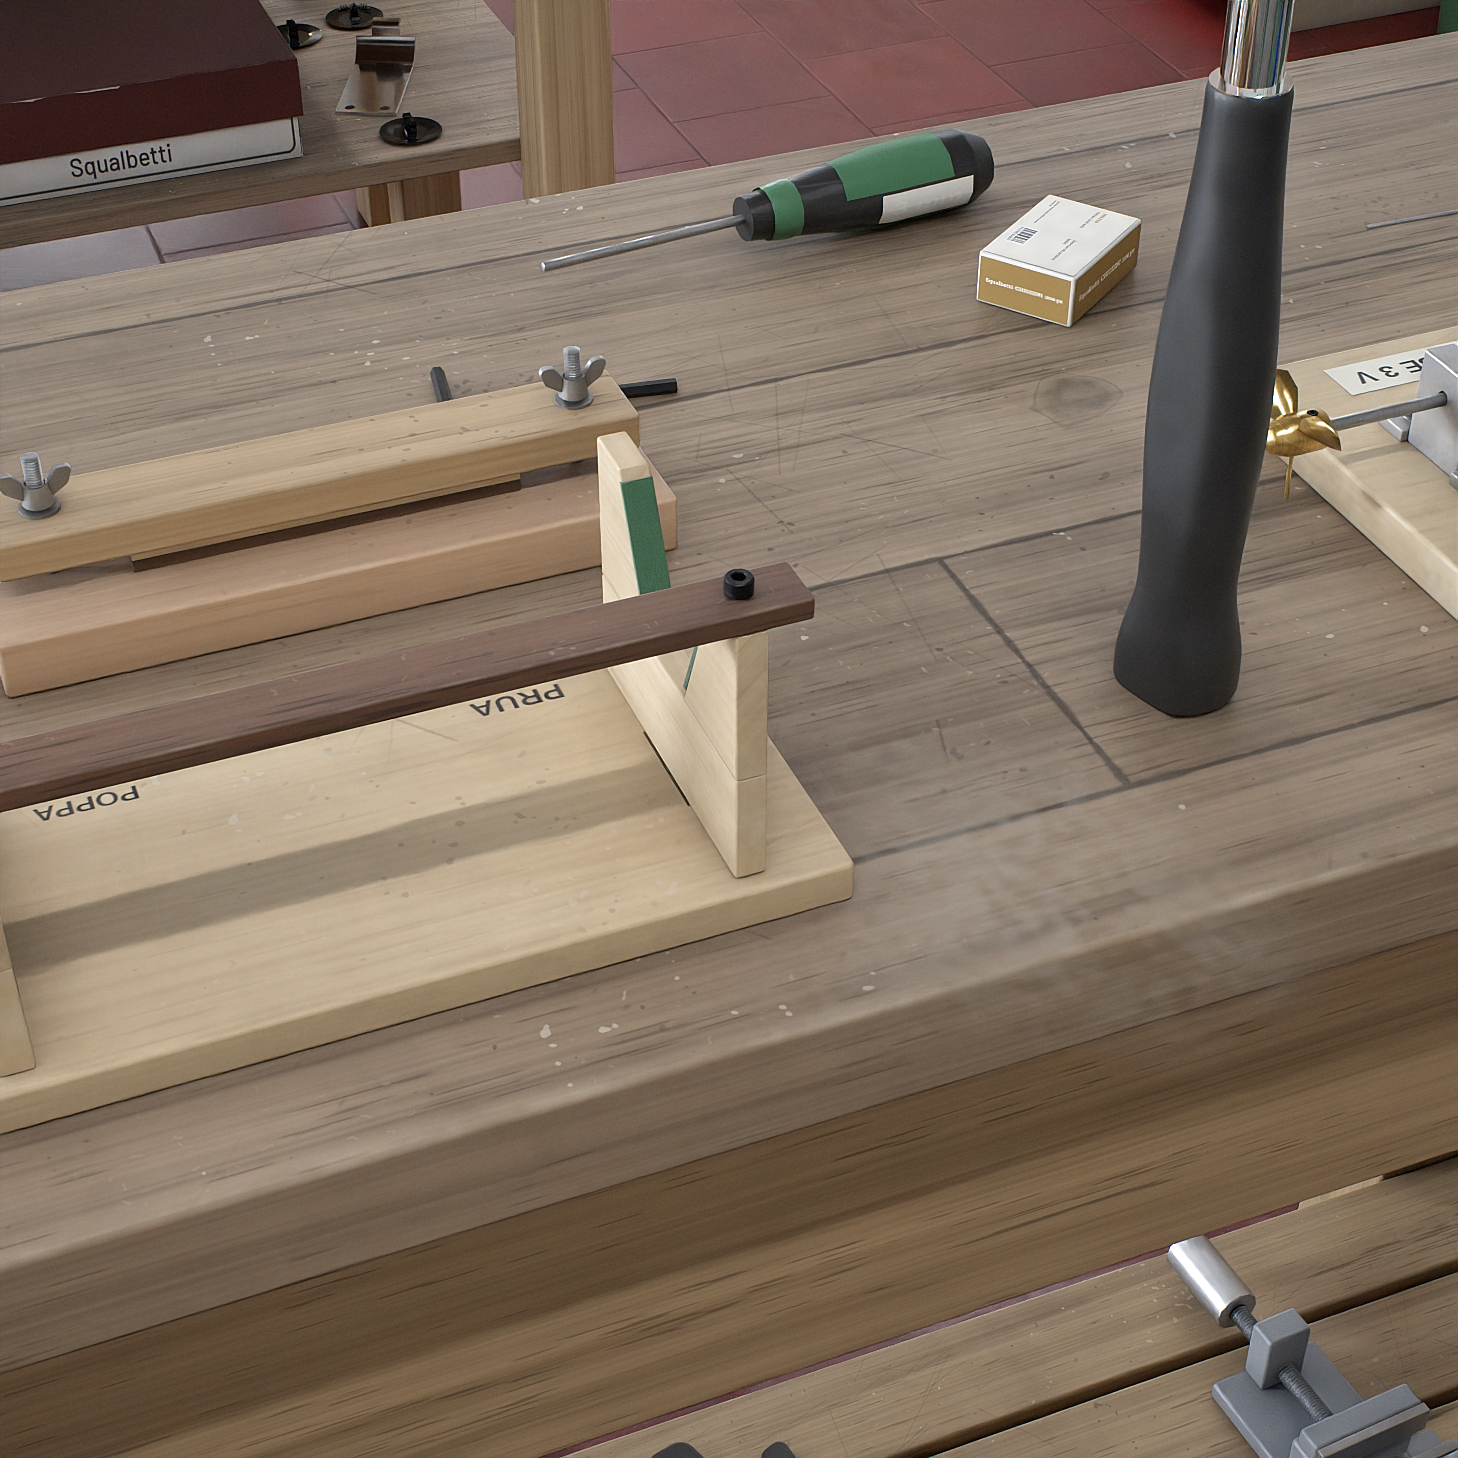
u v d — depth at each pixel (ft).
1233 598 2.093
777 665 2.196
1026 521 2.377
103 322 2.682
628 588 2.002
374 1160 1.751
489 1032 1.840
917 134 3.050
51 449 2.479
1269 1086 2.277
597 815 1.974
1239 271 1.886
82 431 2.506
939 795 2.055
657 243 2.729
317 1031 1.816
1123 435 2.499
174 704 1.680
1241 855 1.996
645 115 9.267
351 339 2.653
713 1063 1.827
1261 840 2.010
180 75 6.186
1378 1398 3.763
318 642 2.224
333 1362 2.003
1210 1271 4.030
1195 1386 3.974
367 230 2.850
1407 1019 2.299
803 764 2.087
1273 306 1.918
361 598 2.233
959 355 2.625
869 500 2.406
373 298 2.724
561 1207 1.999
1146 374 2.594
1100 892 1.961
